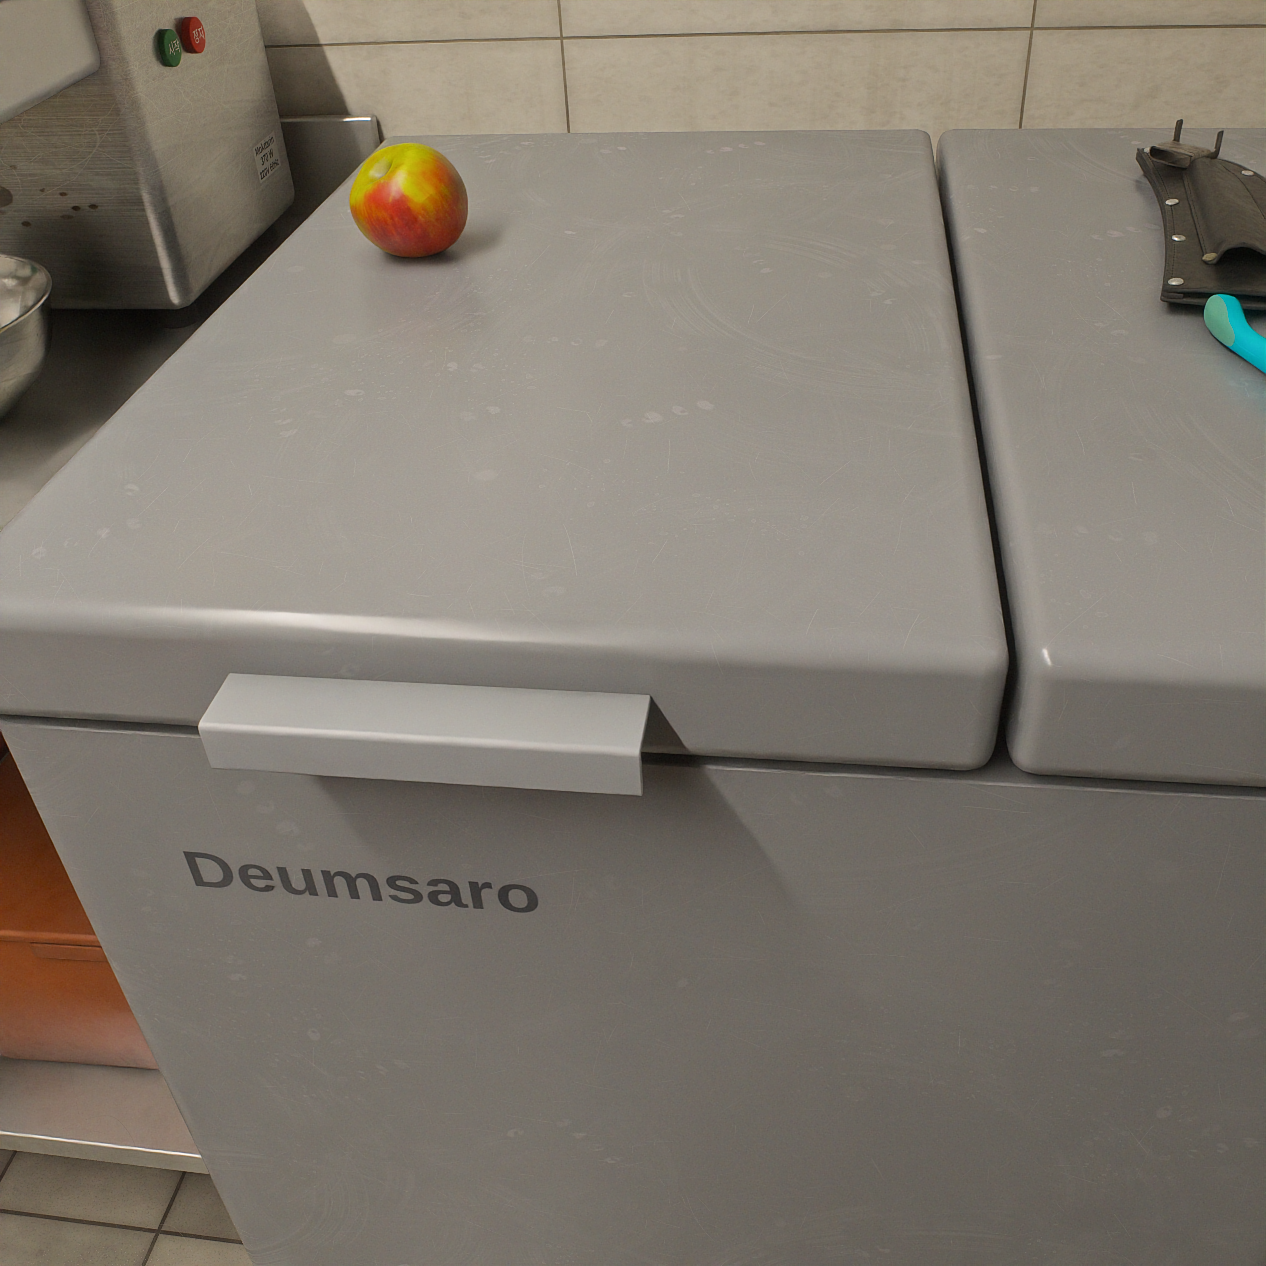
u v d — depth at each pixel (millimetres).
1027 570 522
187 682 545
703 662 499
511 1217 797
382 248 829
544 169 977
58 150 923
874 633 491
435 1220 814
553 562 542
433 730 502
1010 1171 689
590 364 695
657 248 830
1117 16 1039
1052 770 508
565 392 669
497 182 957
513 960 638
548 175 964
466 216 832
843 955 600
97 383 948
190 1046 730
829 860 562
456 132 1175
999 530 565
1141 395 634
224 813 601
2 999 1174
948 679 486
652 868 582
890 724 504
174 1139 1169
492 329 740
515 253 836
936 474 583
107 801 608
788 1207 744
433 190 796
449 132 1176
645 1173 743
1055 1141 667
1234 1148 649
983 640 485
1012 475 582
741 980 622
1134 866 539
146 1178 1356
